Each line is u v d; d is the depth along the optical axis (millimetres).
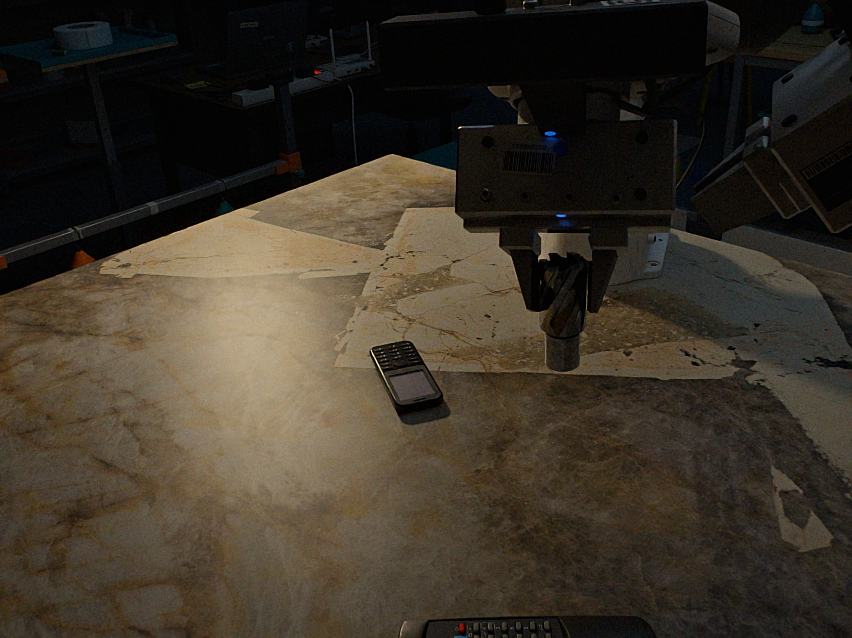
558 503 726
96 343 1011
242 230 1298
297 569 674
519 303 1046
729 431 802
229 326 1032
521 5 416
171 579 671
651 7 303
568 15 310
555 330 441
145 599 654
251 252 1223
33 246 1886
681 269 1106
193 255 1224
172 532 718
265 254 1214
